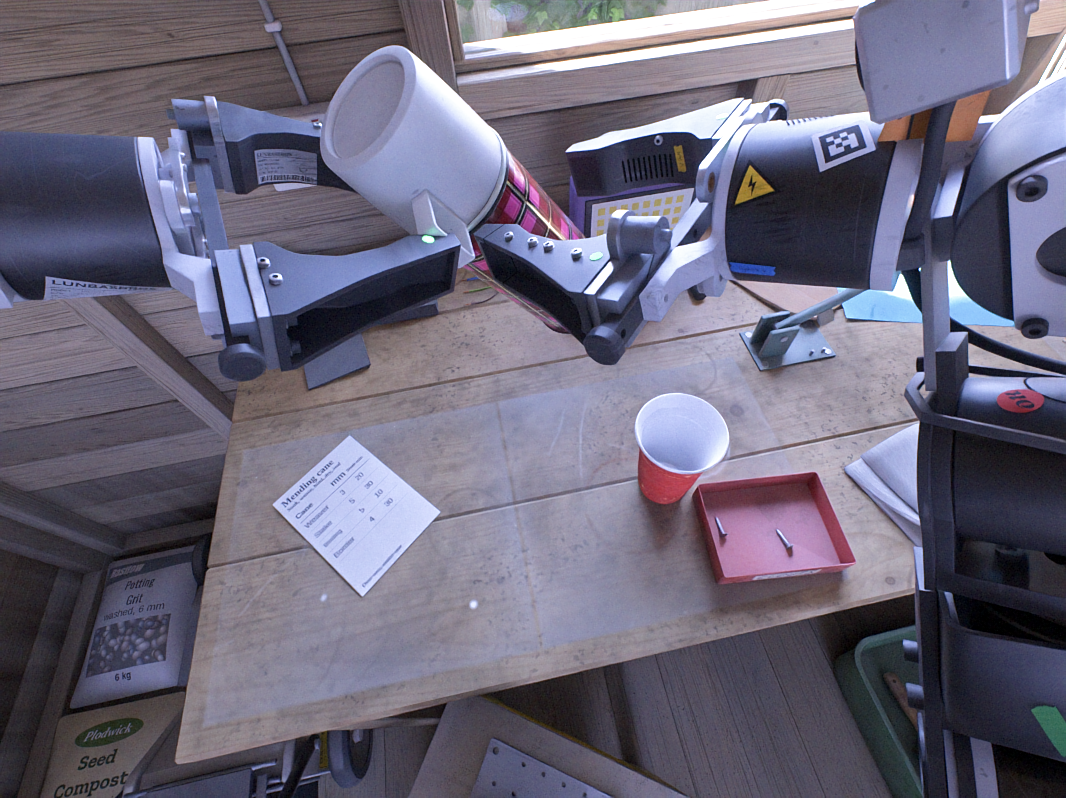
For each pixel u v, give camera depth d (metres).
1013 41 0.094
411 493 0.525
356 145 0.210
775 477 0.492
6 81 0.519
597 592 0.464
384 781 1.079
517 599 0.464
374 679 0.433
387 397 0.597
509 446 0.553
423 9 0.502
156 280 0.187
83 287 0.177
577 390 0.590
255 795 0.847
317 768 0.955
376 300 0.209
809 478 0.502
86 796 1.004
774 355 0.598
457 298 0.683
